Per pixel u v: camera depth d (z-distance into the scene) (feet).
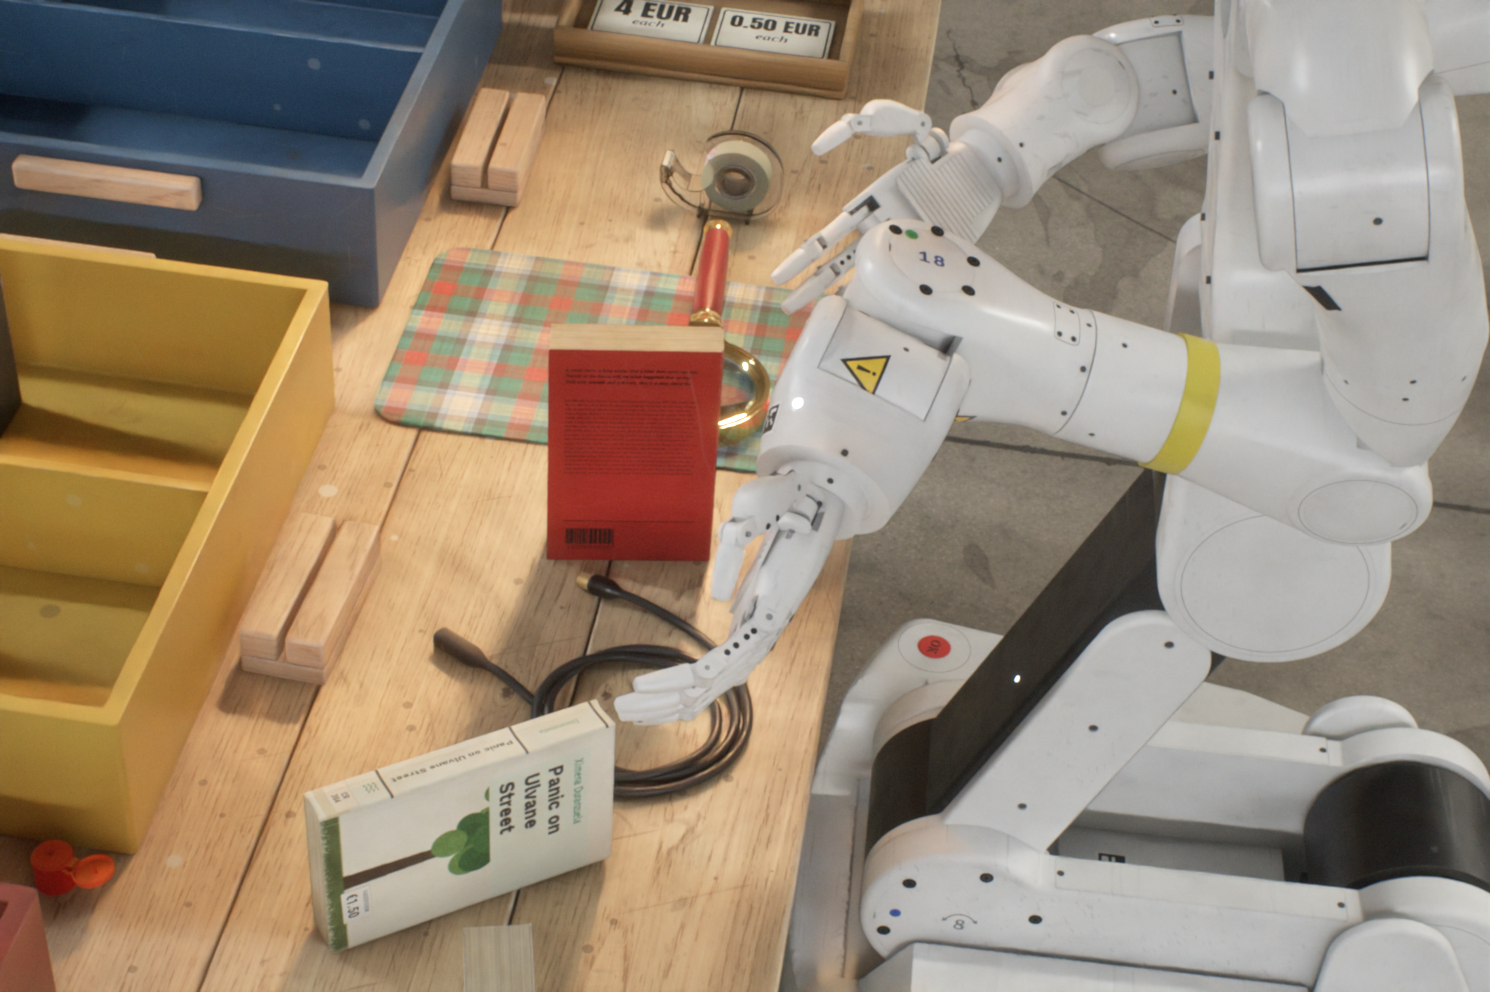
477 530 5.506
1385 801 6.374
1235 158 4.898
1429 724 8.774
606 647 5.241
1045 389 4.724
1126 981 6.214
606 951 4.612
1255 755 6.552
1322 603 5.465
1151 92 5.717
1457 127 4.092
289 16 7.140
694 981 4.570
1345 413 4.663
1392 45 4.130
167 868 4.703
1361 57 4.112
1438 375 4.481
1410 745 6.505
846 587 9.152
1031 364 4.693
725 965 4.603
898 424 4.450
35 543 5.222
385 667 5.156
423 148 6.376
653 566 5.448
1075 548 9.399
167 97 6.659
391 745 4.985
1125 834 6.771
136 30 6.537
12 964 4.108
